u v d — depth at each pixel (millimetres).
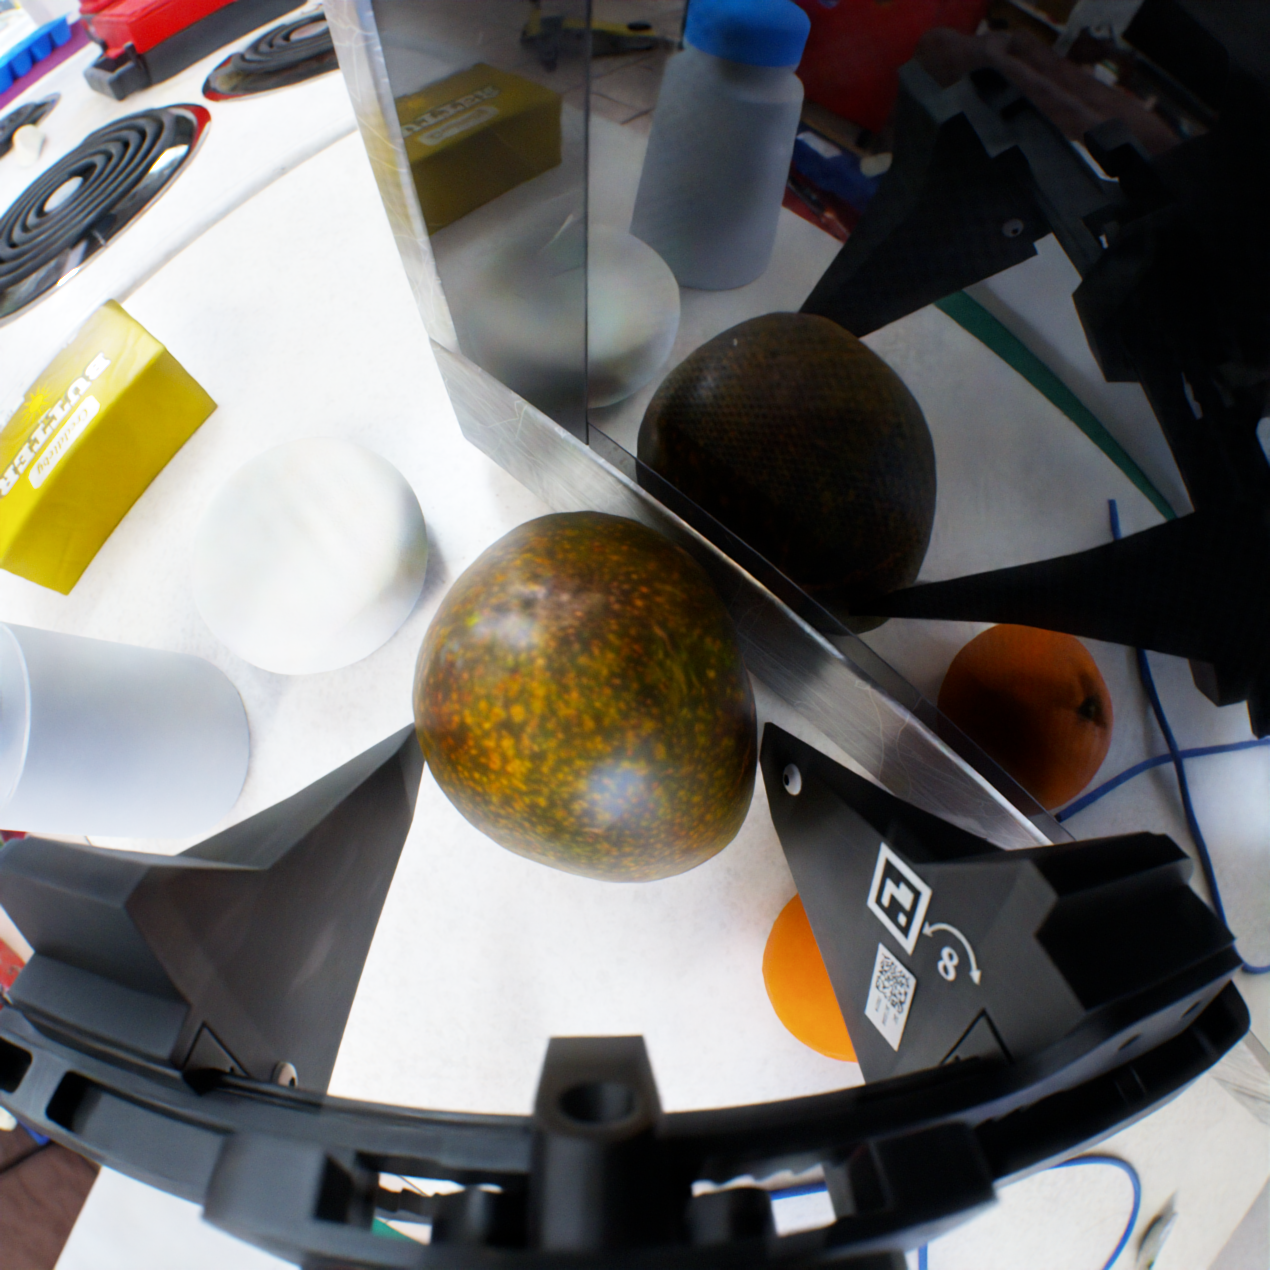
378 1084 137
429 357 195
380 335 197
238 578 141
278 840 72
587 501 142
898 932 73
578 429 115
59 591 158
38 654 87
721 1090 144
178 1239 132
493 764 91
